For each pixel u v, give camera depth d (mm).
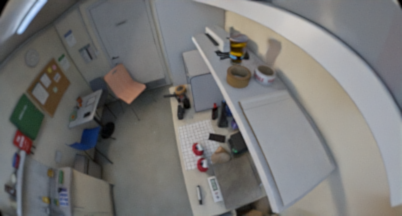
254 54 671
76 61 1475
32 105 523
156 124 2112
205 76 809
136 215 1234
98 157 1744
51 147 829
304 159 293
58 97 1097
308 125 361
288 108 409
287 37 135
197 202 679
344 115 231
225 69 583
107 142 1927
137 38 1713
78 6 792
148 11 1406
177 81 1294
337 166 258
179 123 1036
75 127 1445
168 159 1745
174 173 1621
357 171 163
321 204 303
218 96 1000
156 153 1804
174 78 1253
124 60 1935
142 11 1383
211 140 924
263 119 390
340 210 186
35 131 543
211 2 335
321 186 327
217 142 919
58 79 1087
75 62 1477
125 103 2472
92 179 1067
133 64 2068
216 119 1038
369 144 131
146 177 1583
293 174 275
